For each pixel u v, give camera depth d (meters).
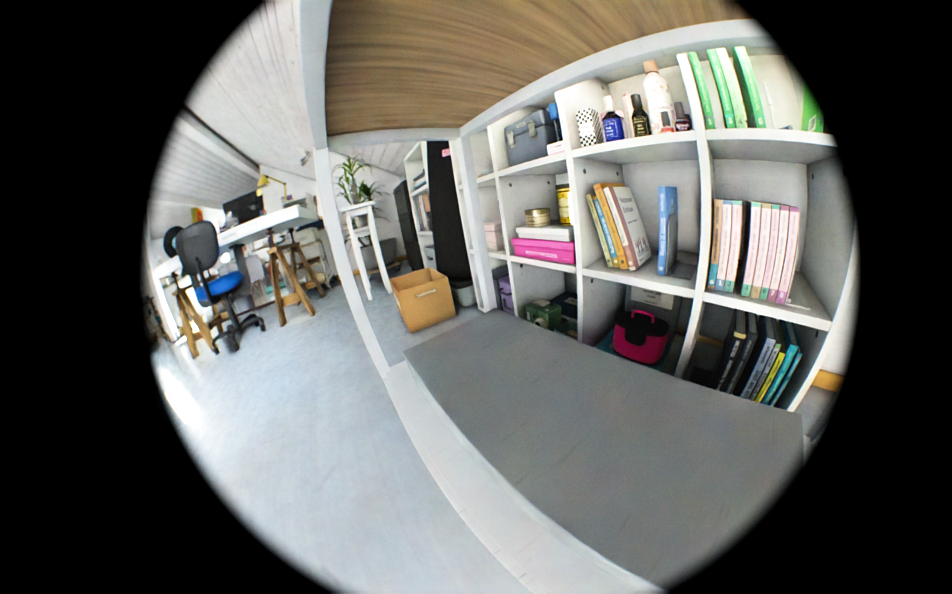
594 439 0.221
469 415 0.293
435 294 1.085
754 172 0.320
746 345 0.267
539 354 0.410
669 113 0.352
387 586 0.113
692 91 0.218
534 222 0.709
